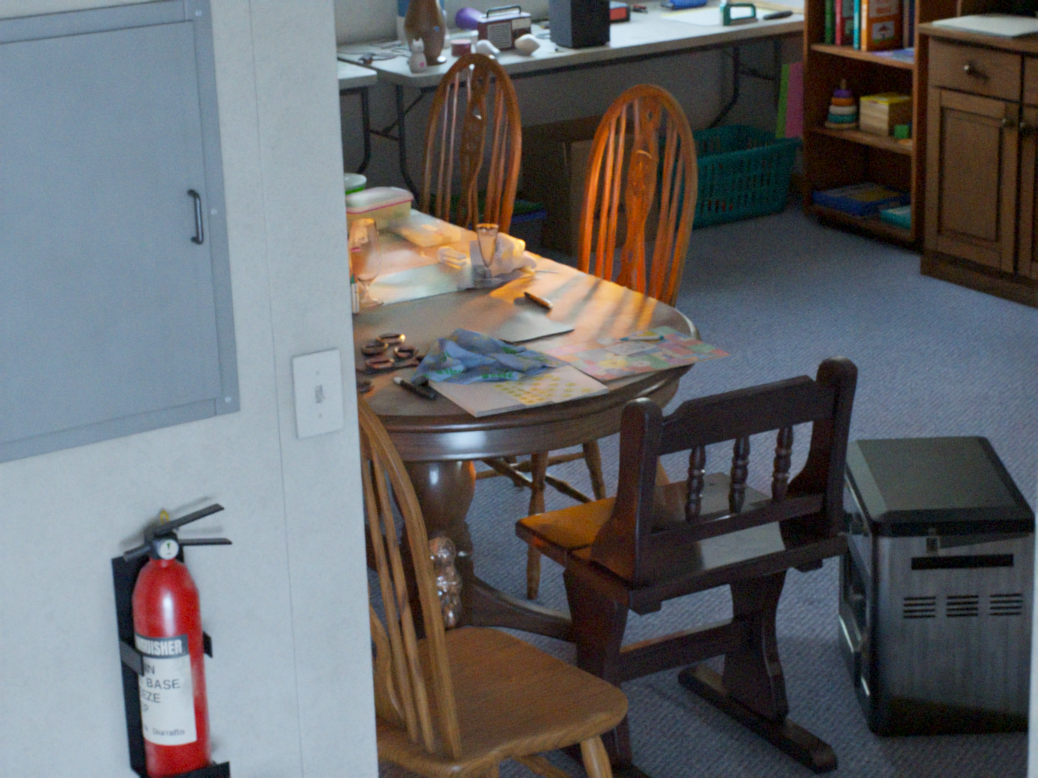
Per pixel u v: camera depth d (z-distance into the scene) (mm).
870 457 4904
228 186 2968
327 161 3035
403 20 8453
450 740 3701
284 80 2974
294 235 3035
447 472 4985
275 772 3221
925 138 8107
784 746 4665
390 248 5610
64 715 3025
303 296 3064
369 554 5377
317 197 3040
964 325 7431
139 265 2916
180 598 2969
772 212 8899
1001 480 4747
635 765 4648
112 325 2916
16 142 2793
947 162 7788
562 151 8312
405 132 8782
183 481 3035
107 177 2865
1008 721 4714
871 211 8483
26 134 2797
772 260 8268
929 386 6858
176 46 2872
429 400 4487
